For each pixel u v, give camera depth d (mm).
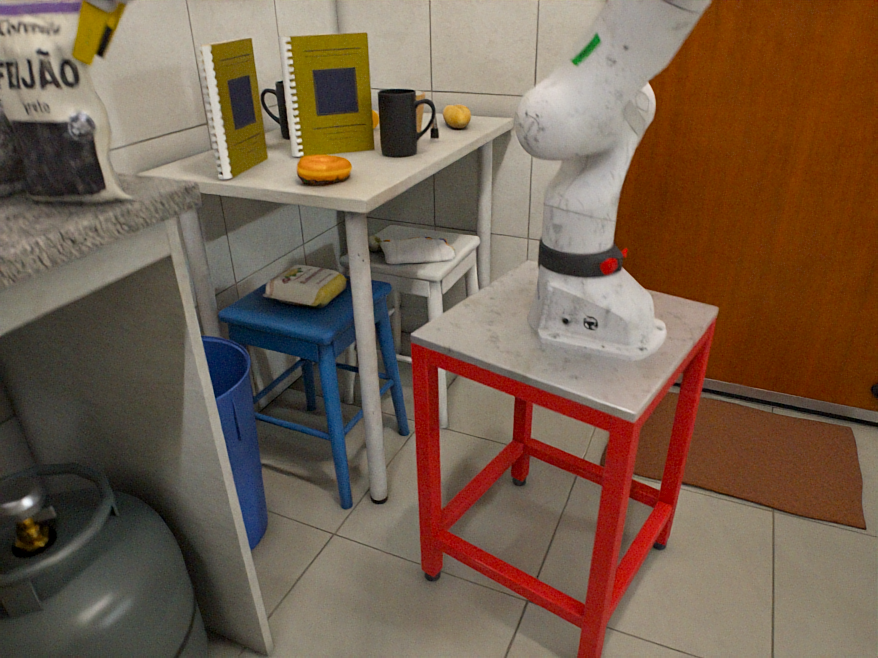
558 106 812
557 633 1191
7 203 676
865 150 1444
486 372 973
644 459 1614
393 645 1176
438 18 1713
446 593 1277
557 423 1767
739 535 1393
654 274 1785
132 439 1013
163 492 1046
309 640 1187
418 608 1247
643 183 1688
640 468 1584
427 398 1078
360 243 1195
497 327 1053
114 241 644
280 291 1404
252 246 1679
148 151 1319
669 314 1083
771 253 1632
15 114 626
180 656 952
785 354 1731
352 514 1476
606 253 963
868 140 1433
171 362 879
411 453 1665
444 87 1793
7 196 700
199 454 951
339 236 2061
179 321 832
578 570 1321
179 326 837
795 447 1643
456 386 1938
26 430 1158
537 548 1377
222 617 1162
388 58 1822
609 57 793
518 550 1373
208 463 952
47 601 816
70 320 937
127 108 1252
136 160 1296
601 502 935
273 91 1510
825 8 1357
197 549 1085
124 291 852
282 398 1897
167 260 789
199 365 862
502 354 977
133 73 1249
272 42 1603
